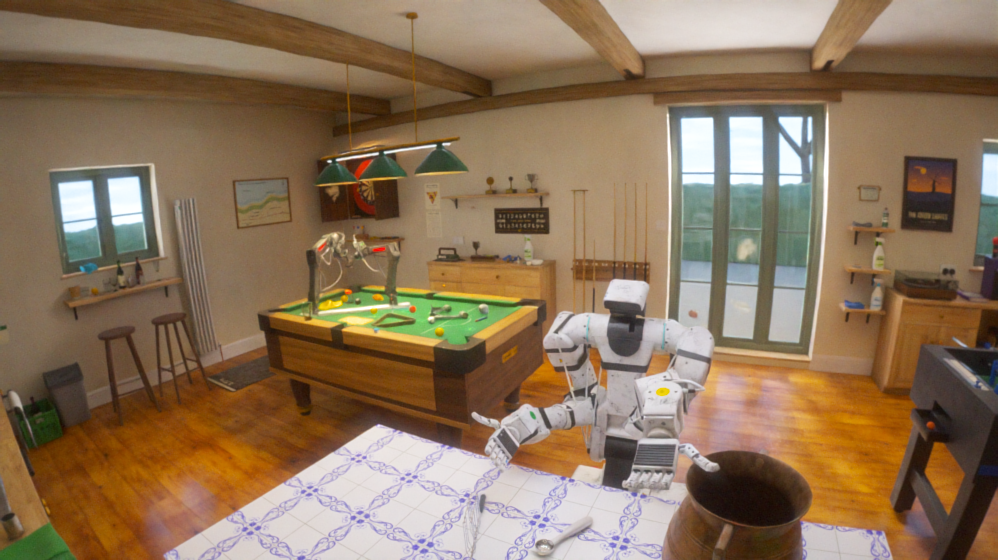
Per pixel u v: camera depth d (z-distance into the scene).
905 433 2.342
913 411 1.488
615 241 4.148
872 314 3.181
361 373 2.683
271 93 3.716
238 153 4.452
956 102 2.487
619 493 1.197
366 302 3.483
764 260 3.711
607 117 3.997
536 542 1.006
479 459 1.418
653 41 3.172
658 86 3.646
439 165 2.555
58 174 2.945
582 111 4.097
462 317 2.906
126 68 2.543
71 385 2.853
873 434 2.413
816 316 3.460
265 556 0.960
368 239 5.545
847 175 3.086
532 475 1.318
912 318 2.676
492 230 4.847
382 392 2.626
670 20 2.695
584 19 2.346
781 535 0.694
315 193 5.484
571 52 3.541
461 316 2.913
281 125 4.904
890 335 2.883
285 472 2.522
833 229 3.234
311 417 3.243
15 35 1.611
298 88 3.972
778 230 3.616
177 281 3.715
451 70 3.837
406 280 5.582
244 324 4.709
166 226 3.818
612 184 4.119
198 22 1.851
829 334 3.403
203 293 4.112
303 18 2.414
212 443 2.804
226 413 3.263
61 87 2.190
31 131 2.600
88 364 3.191
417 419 3.215
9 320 2.581
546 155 4.372
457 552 1.007
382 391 2.624
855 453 2.262
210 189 4.208
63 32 1.773
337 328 2.666
